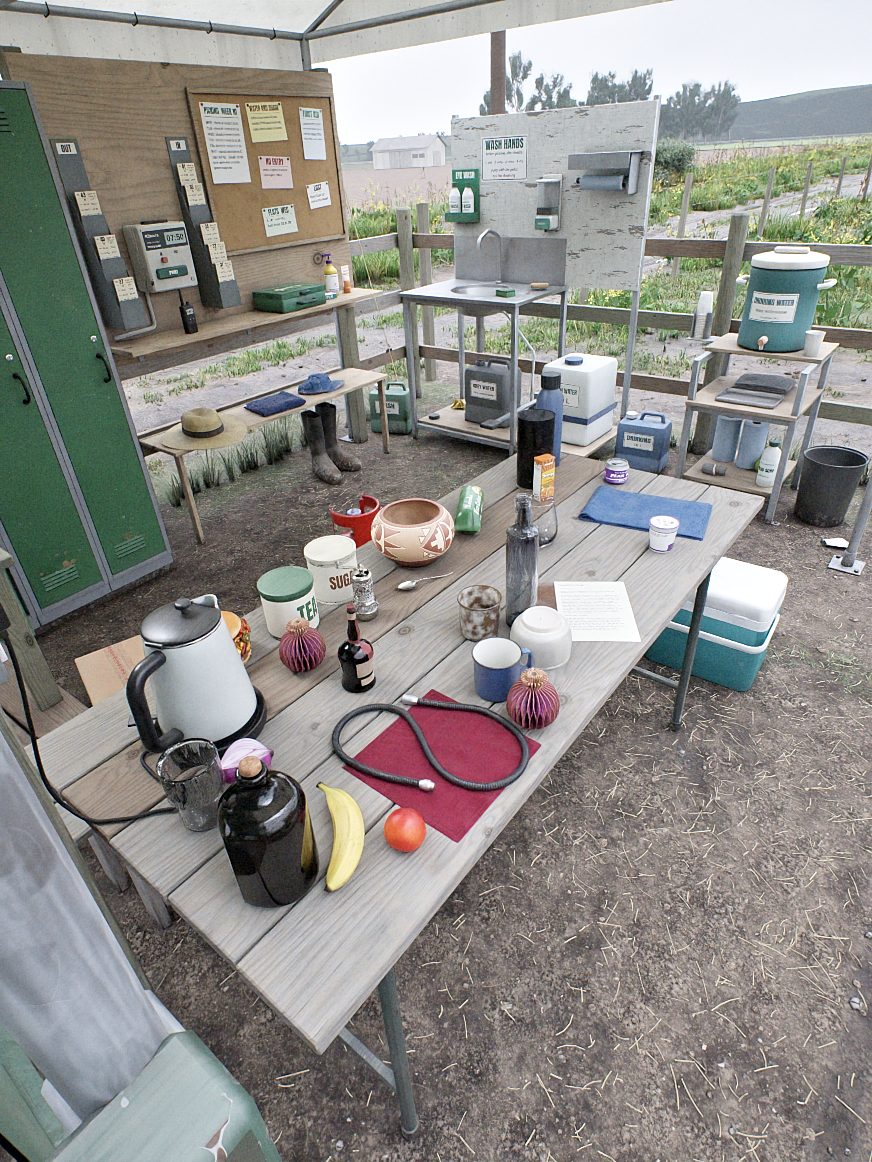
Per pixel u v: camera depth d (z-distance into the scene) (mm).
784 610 2559
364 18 3074
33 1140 394
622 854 1711
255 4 2883
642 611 1339
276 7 2965
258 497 3661
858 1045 1328
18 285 2209
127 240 2753
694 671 2257
